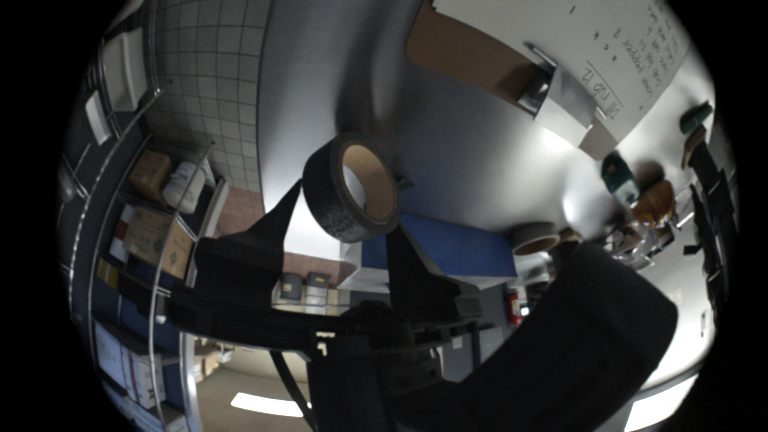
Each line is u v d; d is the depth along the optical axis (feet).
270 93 0.356
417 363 0.209
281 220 0.280
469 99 0.396
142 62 0.889
